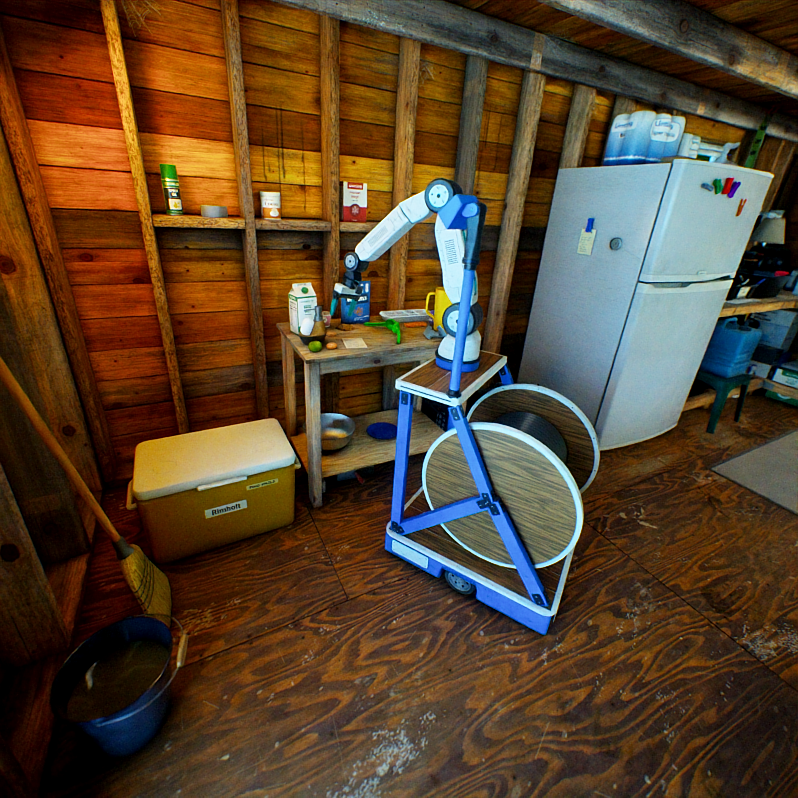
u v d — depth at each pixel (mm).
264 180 1943
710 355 2925
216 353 2152
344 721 1179
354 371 2584
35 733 1079
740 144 3253
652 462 2520
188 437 1802
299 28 1781
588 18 1560
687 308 2271
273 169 1943
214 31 1658
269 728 1154
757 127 3199
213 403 2248
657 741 1175
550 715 1221
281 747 1115
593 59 2289
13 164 1450
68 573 1525
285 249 2118
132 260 1827
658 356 2336
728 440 2829
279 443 1799
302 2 1597
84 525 1743
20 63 1453
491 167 2474
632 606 1579
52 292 1624
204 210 1781
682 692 1301
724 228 2135
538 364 2817
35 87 1492
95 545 1705
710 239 2116
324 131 1928
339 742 1133
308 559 1699
